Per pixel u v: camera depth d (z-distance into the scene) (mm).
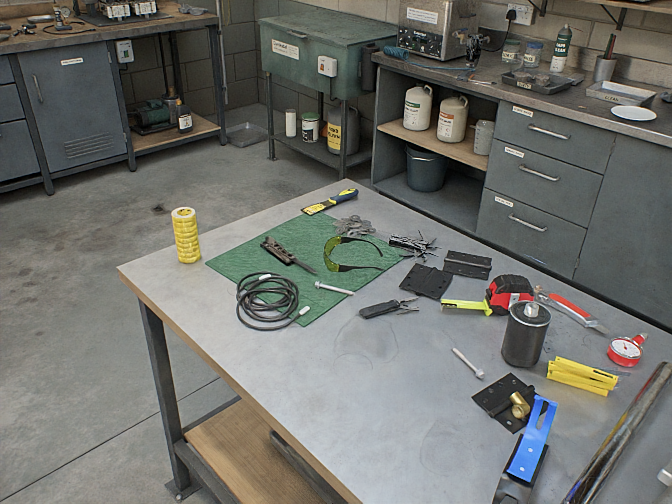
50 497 1889
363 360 1205
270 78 3836
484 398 1115
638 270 2486
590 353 1238
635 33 2719
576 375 1145
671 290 2414
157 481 1941
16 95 3245
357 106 4253
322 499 1608
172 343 2505
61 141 3511
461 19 2930
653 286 2464
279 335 1265
